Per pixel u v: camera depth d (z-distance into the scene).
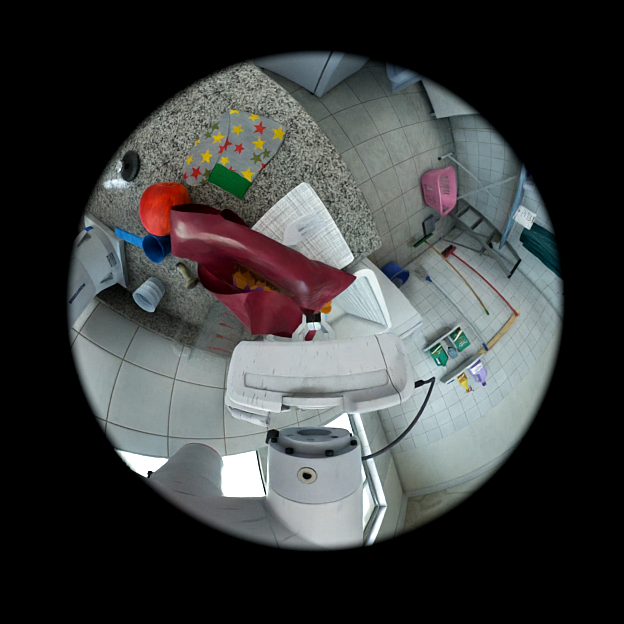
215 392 0.227
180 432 0.085
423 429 0.544
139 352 0.102
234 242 0.110
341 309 0.843
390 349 0.103
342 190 0.139
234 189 0.105
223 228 0.096
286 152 0.088
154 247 0.093
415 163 0.507
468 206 0.583
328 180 0.126
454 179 0.394
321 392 0.087
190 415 0.133
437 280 1.119
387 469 0.367
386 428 0.772
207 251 0.113
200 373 0.225
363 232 0.199
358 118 0.276
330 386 0.090
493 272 0.553
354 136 0.398
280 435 0.059
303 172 0.113
